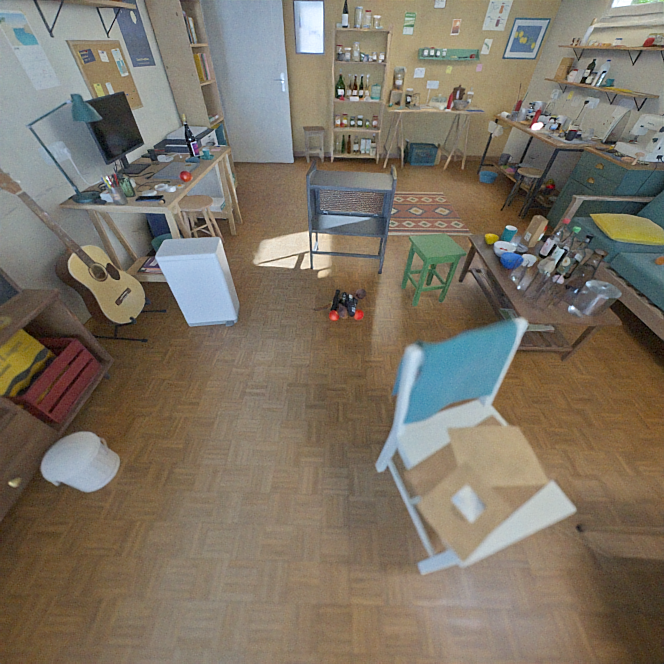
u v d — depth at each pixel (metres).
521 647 0.973
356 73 4.252
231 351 1.871
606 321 1.545
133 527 1.193
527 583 1.089
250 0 3.444
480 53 4.070
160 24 2.516
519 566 1.124
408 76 4.263
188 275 1.729
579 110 3.386
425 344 0.805
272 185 4.001
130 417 1.536
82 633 0.979
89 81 1.902
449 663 0.946
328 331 2.014
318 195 2.413
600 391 1.701
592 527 1.146
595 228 2.329
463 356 0.846
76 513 1.224
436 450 0.991
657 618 1.028
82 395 1.490
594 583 1.093
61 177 1.743
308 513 1.238
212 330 2.002
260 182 4.077
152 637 0.975
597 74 2.998
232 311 1.981
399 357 1.859
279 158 4.670
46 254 1.665
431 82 4.280
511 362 1.845
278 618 1.012
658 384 1.744
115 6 1.900
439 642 0.978
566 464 1.401
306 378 1.731
